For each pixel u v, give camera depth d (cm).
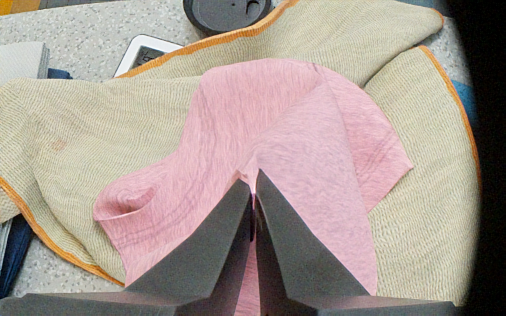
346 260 11.9
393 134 13.8
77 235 27.2
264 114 19.0
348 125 16.4
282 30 23.2
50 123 28.1
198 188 22.3
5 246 30.0
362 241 12.3
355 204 12.8
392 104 14.8
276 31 23.0
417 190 12.6
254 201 9.3
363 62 16.8
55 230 30.3
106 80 32.5
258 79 18.9
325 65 18.2
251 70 19.1
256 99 19.3
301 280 5.9
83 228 26.4
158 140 26.1
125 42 32.3
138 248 24.9
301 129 11.8
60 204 27.7
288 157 10.8
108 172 26.2
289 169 10.8
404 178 13.4
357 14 18.9
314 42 22.4
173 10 30.3
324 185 11.6
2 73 32.7
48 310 5.6
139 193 24.2
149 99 26.4
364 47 16.7
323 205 11.5
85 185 26.5
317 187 11.4
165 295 6.6
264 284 8.4
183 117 25.5
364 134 15.5
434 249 11.2
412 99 13.5
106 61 32.9
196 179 22.3
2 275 31.1
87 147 28.2
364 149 15.6
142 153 26.2
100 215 25.5
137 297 6.1
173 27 30.0
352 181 13.2
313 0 22.6
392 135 13.8
